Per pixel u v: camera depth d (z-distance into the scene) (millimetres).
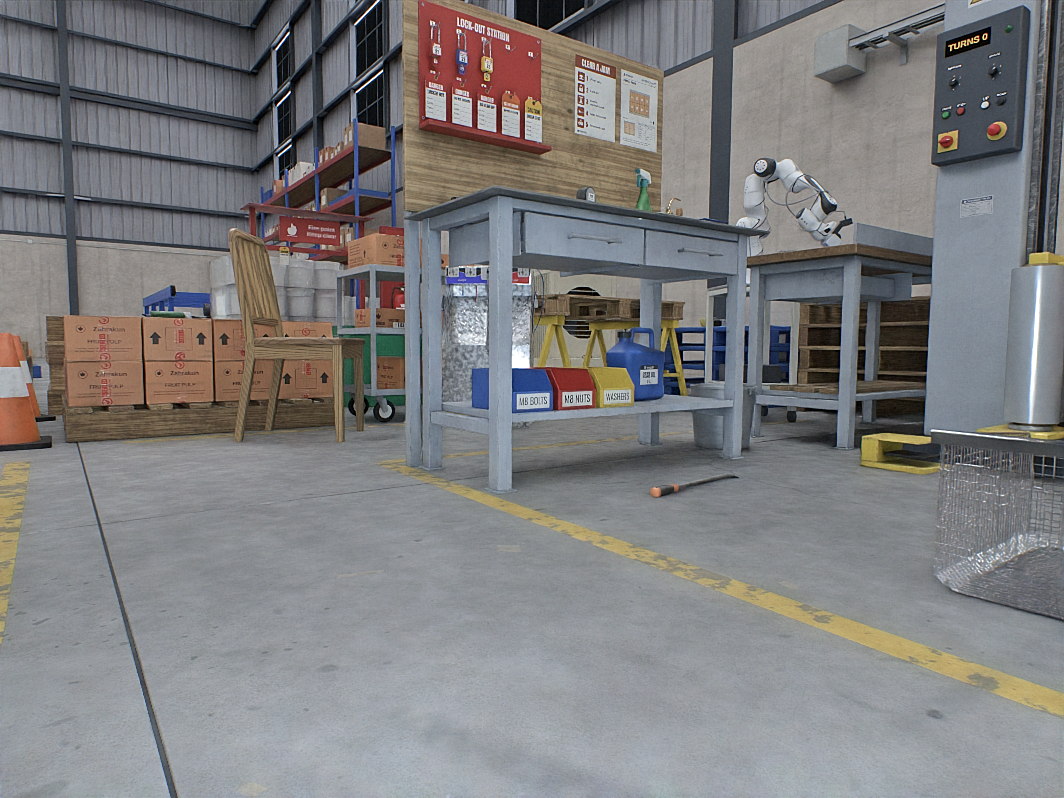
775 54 5939
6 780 655
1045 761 696
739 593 1164
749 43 6151
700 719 771
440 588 1180
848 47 5134
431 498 1872
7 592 1147
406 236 2297
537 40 2503
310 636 983
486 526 1586
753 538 1501
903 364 4236
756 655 932
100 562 1308
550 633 999
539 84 2520
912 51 5010
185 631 997
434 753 703
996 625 1038
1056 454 1021
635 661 912
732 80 6316
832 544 1459
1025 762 695
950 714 785
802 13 5715
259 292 3095
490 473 1969
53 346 3908
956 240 2572
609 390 2196
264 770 673
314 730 744
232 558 1338
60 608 1080
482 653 932
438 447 2305
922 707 800
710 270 2410
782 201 5938
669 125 6969
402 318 3830
